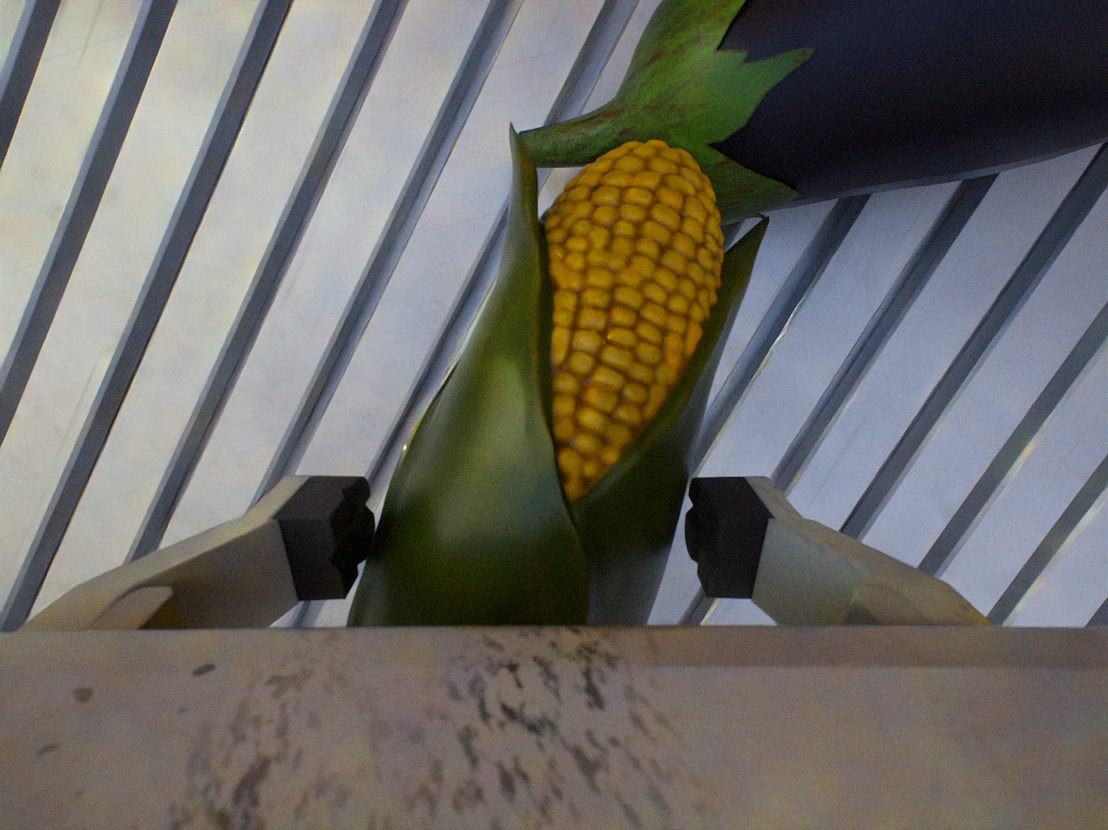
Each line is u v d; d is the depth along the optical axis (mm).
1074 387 191
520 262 84
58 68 181
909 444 201
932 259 188
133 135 183
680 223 86
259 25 179
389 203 185
